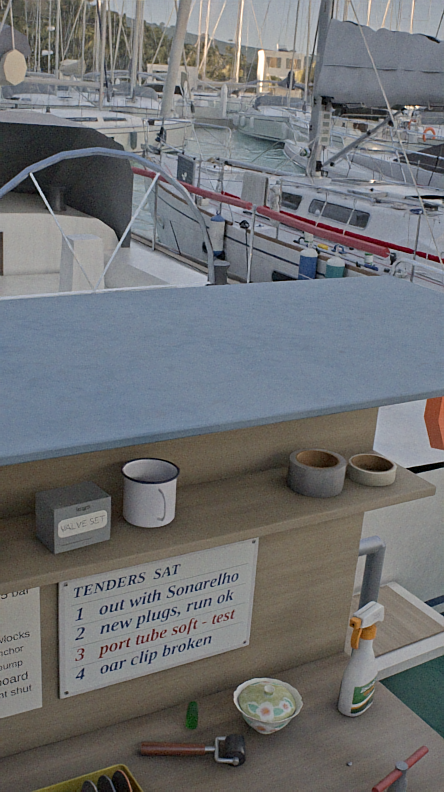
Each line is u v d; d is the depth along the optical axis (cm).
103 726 155.3
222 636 161.6
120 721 157.0
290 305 136.9
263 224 976.1
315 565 169.0
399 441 378.7
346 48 1027.5
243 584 159.8
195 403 93.3
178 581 151.8
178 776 145.1
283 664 173.9
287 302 138.7
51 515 121.3
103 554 123.7
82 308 127.0
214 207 1060.4
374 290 151.5
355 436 163.0
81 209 686.3
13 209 604.0
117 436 83.5
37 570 118.5
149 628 152.0
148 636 152.5
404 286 156.5
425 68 913.0
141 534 129.9
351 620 153.9
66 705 149.4
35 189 700.6
